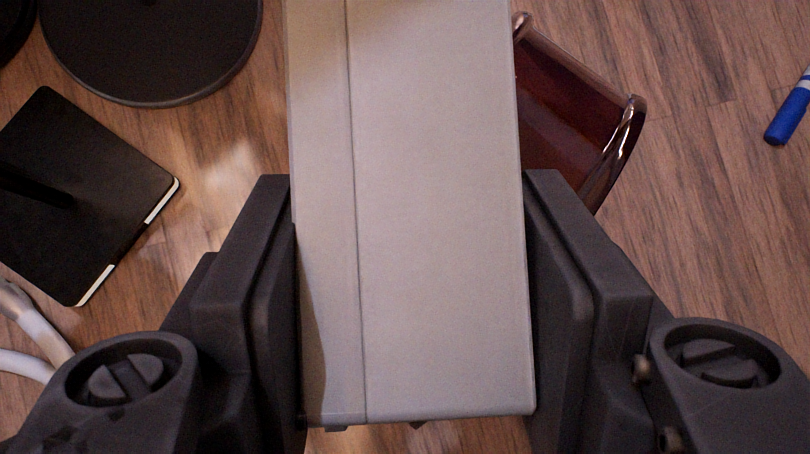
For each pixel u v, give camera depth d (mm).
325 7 78
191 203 408
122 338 57
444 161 77
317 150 77
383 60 78
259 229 72
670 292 433
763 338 56
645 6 455
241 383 59
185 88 407
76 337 392
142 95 404
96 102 409
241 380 60
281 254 69
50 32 403
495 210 77
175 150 411
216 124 415
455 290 76
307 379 76
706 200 443
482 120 78
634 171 440
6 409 383
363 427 402
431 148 77
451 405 76
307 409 75
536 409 78
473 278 77
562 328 65
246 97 419
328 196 77
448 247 77
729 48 458
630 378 60
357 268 76
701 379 51
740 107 453
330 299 76
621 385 59
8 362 374
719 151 448
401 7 78
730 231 442
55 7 405
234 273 63
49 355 371
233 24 415
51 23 404
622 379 59
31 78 407
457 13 78
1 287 375
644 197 439
